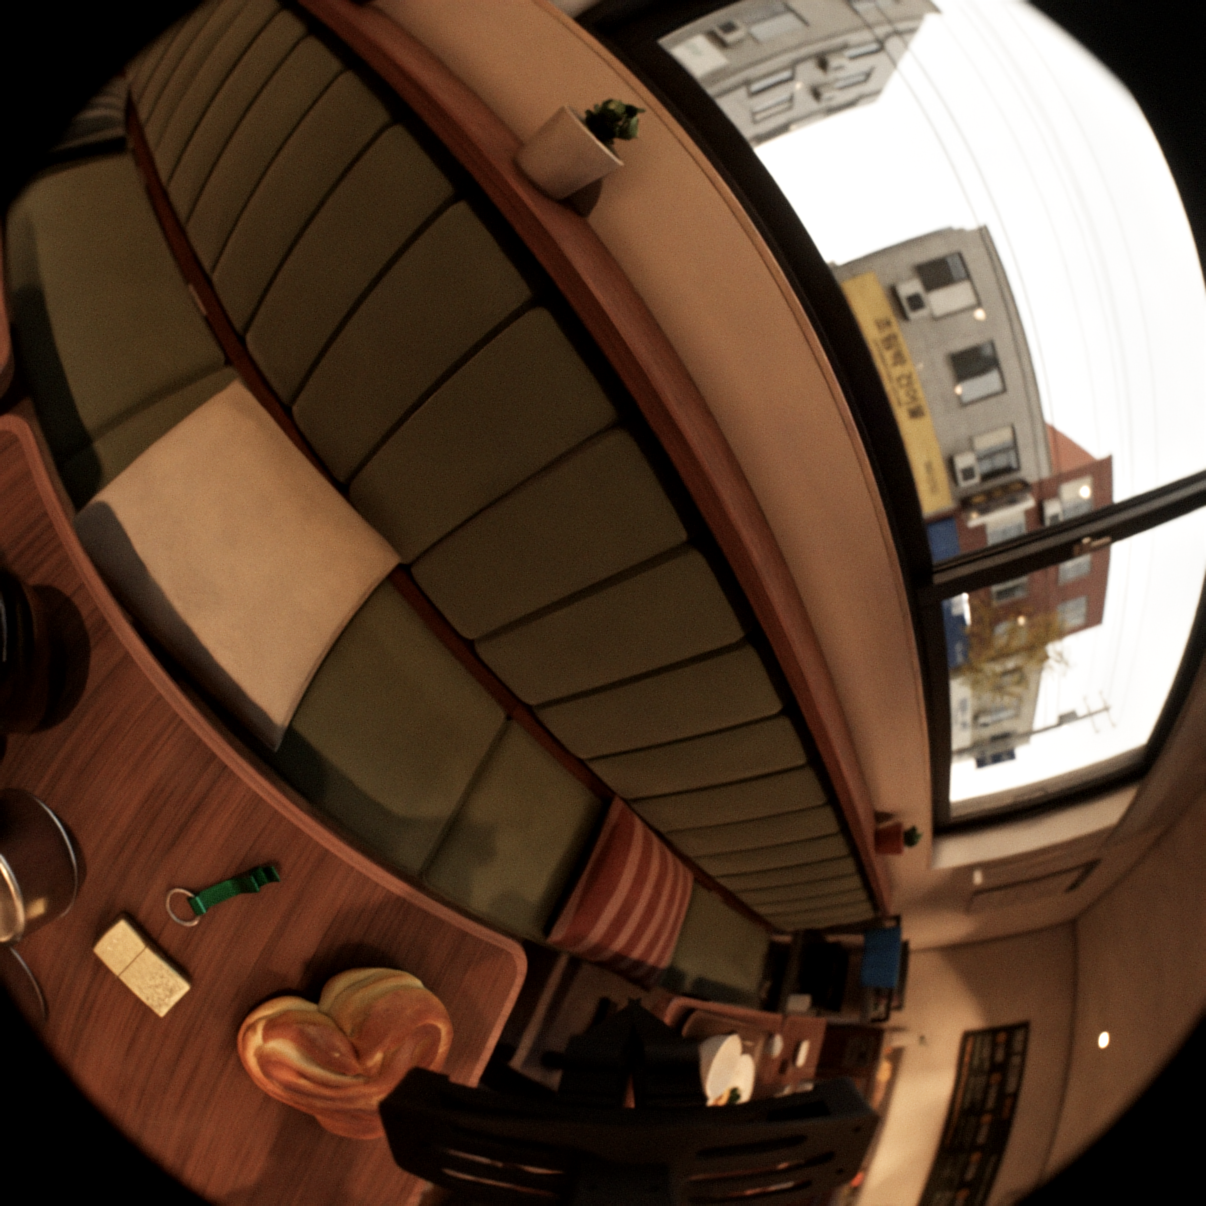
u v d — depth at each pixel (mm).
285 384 433
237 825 170
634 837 736
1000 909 1144
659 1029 119
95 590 126
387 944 214
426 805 539
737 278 361
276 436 395
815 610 588
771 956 1892
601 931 599
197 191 238
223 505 325
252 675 336
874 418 536
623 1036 113
